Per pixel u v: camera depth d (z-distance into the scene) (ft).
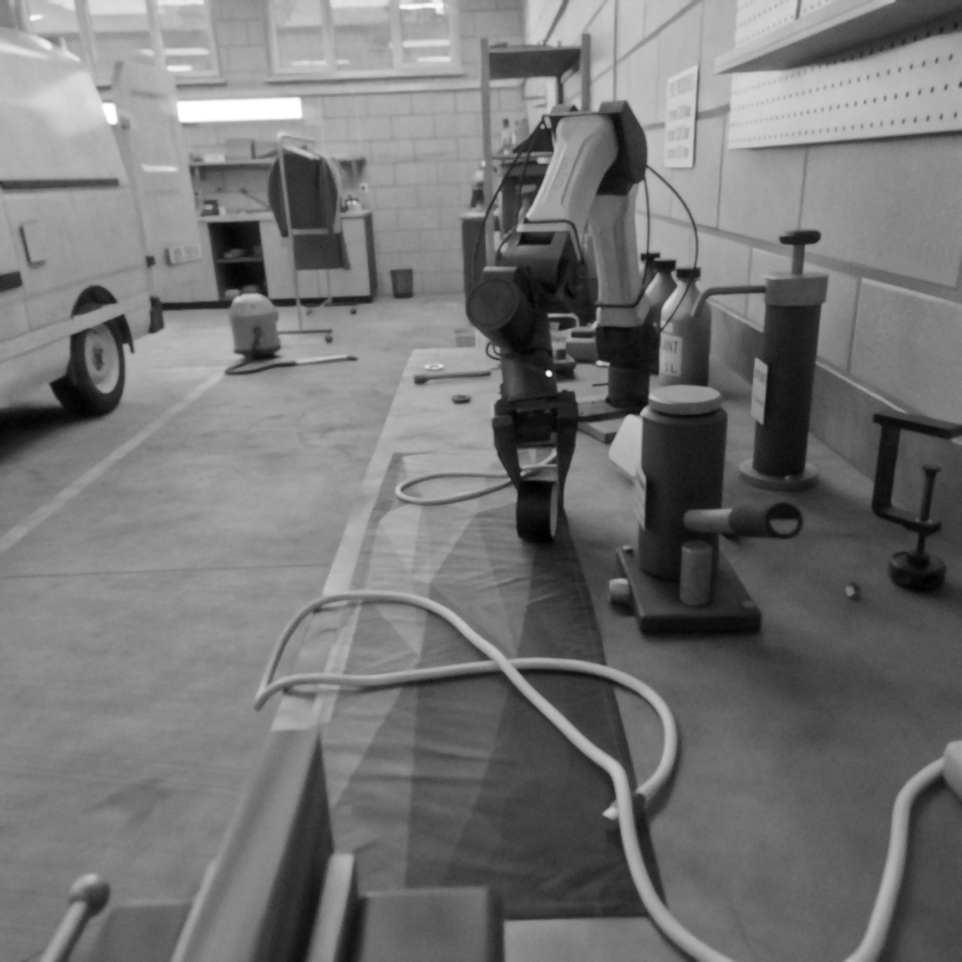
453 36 27.901
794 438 3.216
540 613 2.416
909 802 1.646
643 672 2.123
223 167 29.092
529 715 1.971
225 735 6.724
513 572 2.668
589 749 1.805
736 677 2.089
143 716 7.014
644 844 1.591
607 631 2.315
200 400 16.953
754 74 4.492
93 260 15.604
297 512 11.100
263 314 20.038
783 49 3.255
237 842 0.996
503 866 1.554
